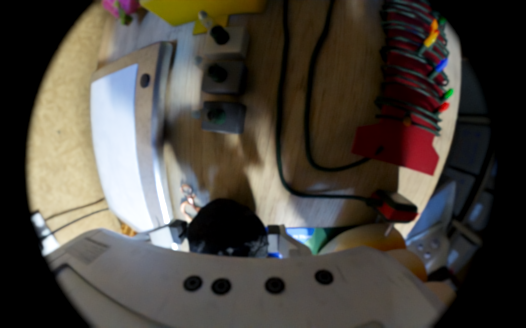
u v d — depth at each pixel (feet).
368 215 0.390
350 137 0.334
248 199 0.450
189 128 0.413
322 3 0.222
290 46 0.289
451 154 1.916
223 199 0.366
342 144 0.344
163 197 0.458
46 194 0.248
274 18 0.265
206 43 0.274
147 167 0.413
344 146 0.345
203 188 0.473
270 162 0.398
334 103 0.316
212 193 0.472
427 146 0.239
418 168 0.263
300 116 0.345
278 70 0.317
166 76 0.343
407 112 0.208
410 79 0.187
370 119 0.306
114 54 0.367
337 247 0.364
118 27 0.314
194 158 0.442
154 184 0.430
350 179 0.368
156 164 0.407
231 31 0.255
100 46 0.360
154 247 0.179
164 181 0.454
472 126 1.197
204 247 0.265
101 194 0.645
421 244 0.633
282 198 0.426
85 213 0.506
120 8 0.178
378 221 0.362
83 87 0.381
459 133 1.625
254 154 0.400
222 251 0.258
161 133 0.398
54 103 0.239
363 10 0.201
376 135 0.272
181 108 0.396
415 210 0.245
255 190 0.435
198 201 0.498
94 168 0.580
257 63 0.319
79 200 0.468
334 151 0.354
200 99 0.377
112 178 0.503
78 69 0.306
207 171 0.448
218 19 0.275
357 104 0.303
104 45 0.355
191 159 0.446
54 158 0.297
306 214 0.429
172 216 0.522
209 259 0.176
